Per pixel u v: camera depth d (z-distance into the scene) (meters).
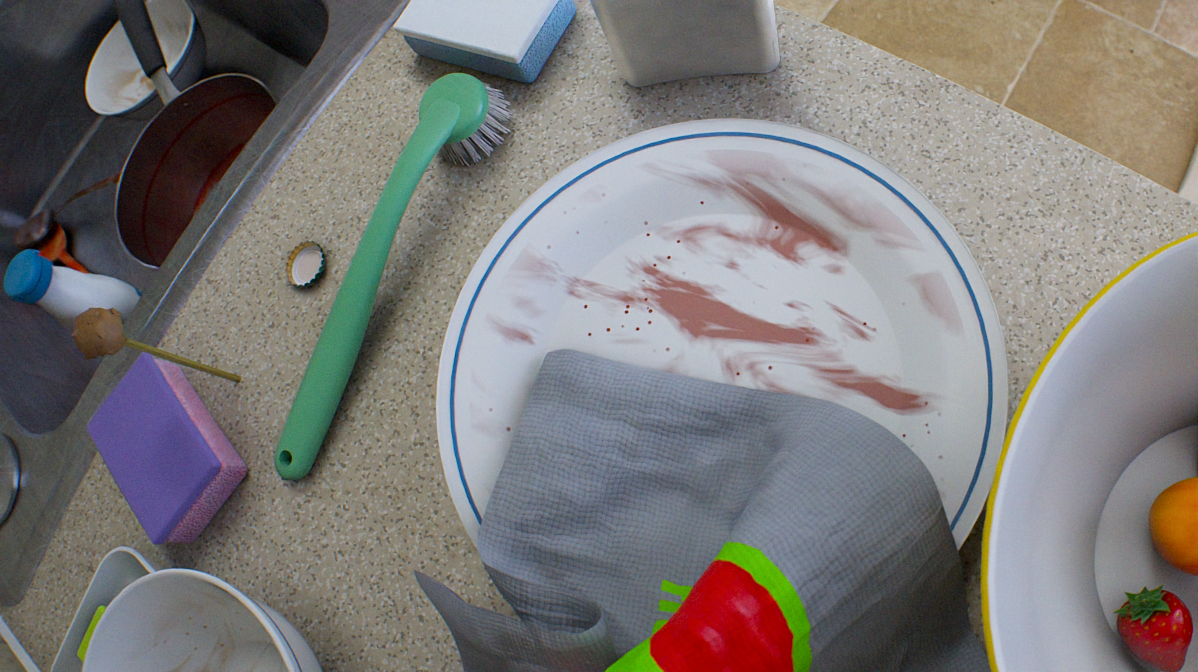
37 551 0.326
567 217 0.363
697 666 0.237
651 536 0.319
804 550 0.262
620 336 0.357
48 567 0.327
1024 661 0.252
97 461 0.350
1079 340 0.268
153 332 0.373
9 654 0.299
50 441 0.350
